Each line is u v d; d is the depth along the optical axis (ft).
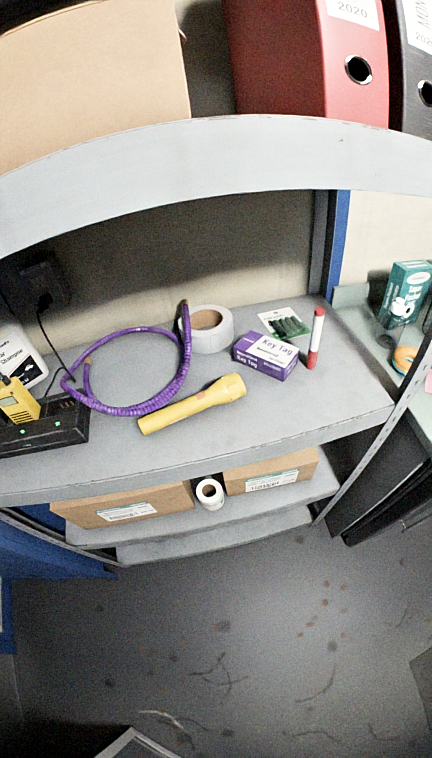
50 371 2.055
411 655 2.096
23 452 1.522
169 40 0.356
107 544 2.420
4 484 1.408
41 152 0.506
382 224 1.973
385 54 0.356
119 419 1.669
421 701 1.474
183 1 0.590
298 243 2.030
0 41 0.201
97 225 1.633
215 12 0.678
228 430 1.540
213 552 3.717
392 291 2.020
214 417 1.608
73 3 0.435
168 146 0.458
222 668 2.533
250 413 1.598
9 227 0.486
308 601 3.051
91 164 0.448
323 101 0.518
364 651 2.365
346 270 2.286
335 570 3.281
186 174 0.512
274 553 3.603
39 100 0.394
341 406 1.552
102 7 0.228
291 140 0.479
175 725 1.904
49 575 2.731
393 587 2.900
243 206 1.748
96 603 3.232
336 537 3.608
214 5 0.633
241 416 1.592
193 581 3.445
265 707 2.045
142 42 0.347
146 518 2.517
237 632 2.884
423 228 2.024
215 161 0.500
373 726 1.439
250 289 2.273
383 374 1.668
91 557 2.793
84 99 0.435
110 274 1.920
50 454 1.538
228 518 2.484
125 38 0.326
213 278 2.134
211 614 3.096
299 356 1.856
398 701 1.624
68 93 0.408
